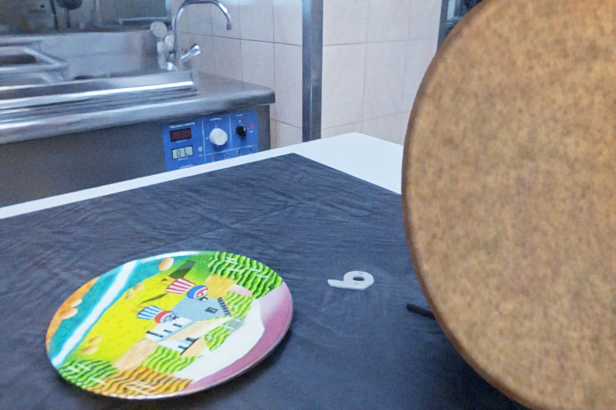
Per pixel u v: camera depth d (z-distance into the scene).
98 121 1.220
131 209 0.845
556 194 0.431
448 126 0.382
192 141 1.437
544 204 0.427
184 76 1.402
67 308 0.538
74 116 1.183
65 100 1.213
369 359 0.491
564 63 0.425
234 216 0.818
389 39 1.653
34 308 0.572
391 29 1.644
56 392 0.449
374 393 0.448
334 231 0.765
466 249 0.386
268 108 1.578
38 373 0.472
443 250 0.373
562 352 0.402
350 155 1.145
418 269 0.356
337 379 0.465
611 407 0.397
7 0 5.197
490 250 0.398
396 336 0.525
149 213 0.829
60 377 0.467
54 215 0.821
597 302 0.426
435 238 0.370
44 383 0.460
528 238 0.417
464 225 0.388
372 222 0.796
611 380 0.407
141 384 0.435
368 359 0.491
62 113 1.176
